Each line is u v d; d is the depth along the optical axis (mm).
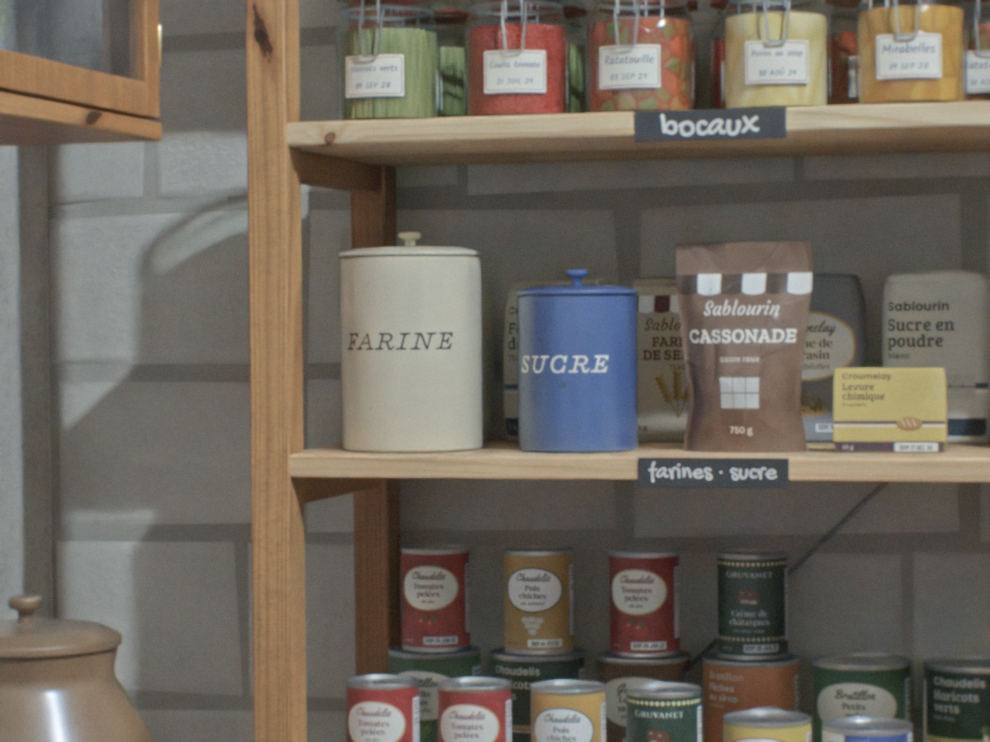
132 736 2107
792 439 2350
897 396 2318
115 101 2242
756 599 2529
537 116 2324
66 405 2849
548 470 2328
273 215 2390
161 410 2818
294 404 2408
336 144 2380
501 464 2340
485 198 2715
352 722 2467
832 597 2622
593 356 2367
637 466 2306
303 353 2773
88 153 2831
